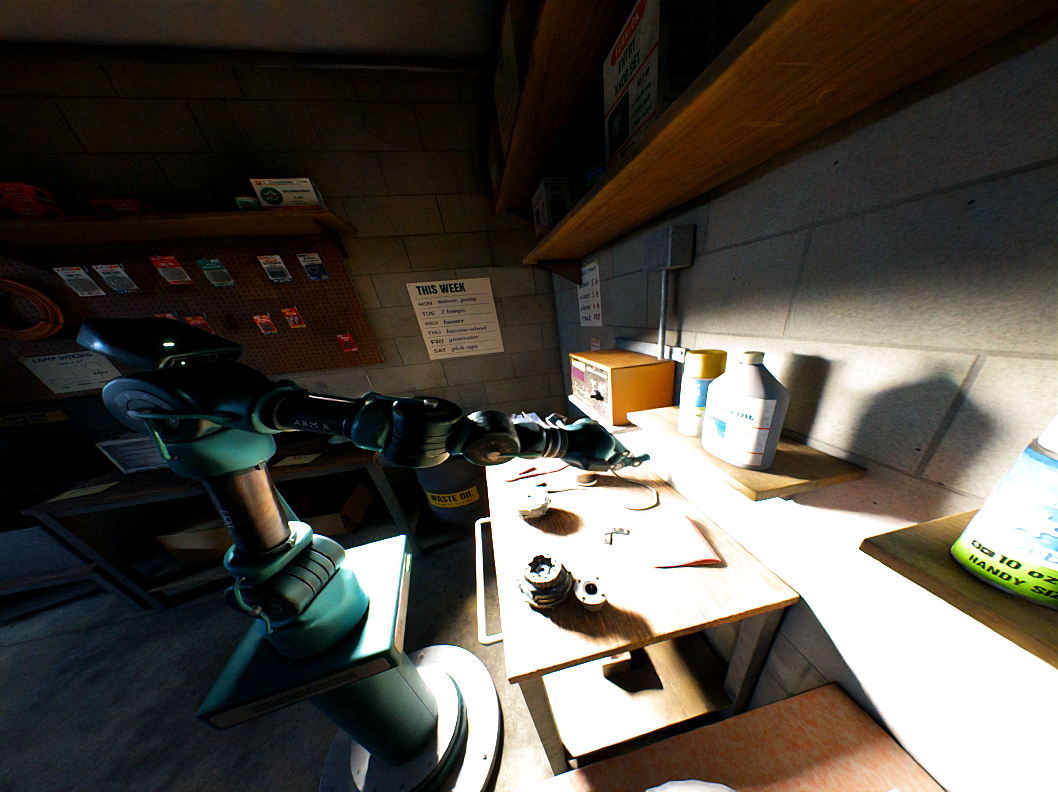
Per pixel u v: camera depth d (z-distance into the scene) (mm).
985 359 293
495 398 1861
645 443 1028
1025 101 243
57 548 1204
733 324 566
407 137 1266
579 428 412
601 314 1122
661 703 795
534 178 1050
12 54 954
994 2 212
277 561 463
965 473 324
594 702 809
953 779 400
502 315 1656
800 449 473
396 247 1424
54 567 1235
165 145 1139
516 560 697
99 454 1550
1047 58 231
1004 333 279
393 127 1244
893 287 344
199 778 835
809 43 233
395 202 1351
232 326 1408
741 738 473
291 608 471
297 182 1077
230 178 1212
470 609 1244
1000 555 222
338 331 1507
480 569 726
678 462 859
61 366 1344
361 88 1178
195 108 1115
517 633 539
